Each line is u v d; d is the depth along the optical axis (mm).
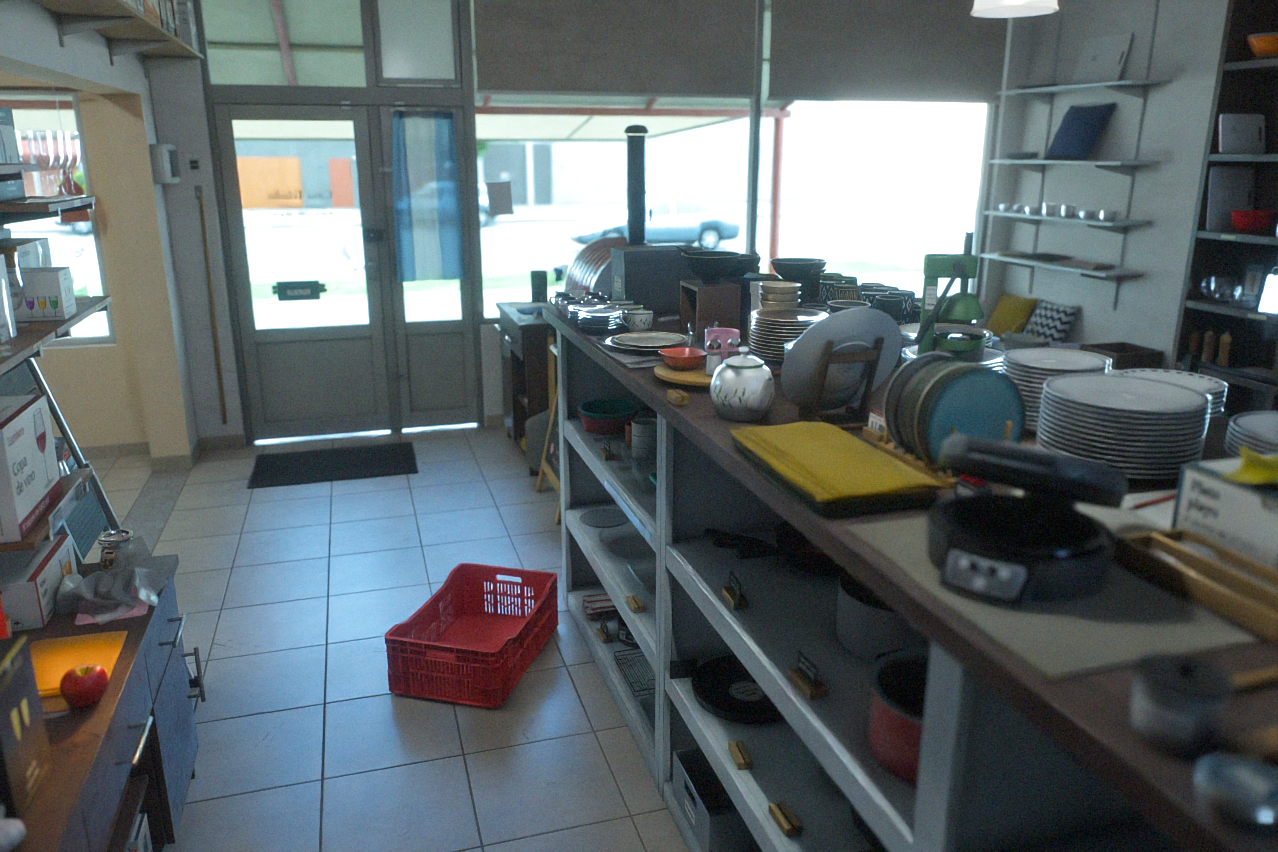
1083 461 1166
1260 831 793
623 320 3072
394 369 5892
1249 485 1284
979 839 1323
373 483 5068
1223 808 806
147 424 5194
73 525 2624
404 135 5512
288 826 2495
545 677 3201
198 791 2631
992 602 1180
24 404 2091
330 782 2669
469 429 6051
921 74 6349
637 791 2631
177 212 5264
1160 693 894
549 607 3444
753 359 1996
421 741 2854
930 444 1598
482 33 5486
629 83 5804
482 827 2491
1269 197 4901
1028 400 1897
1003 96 6575
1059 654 1070
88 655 2009
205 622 3574
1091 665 1047
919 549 1354
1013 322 6670
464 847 2420
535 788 2644
